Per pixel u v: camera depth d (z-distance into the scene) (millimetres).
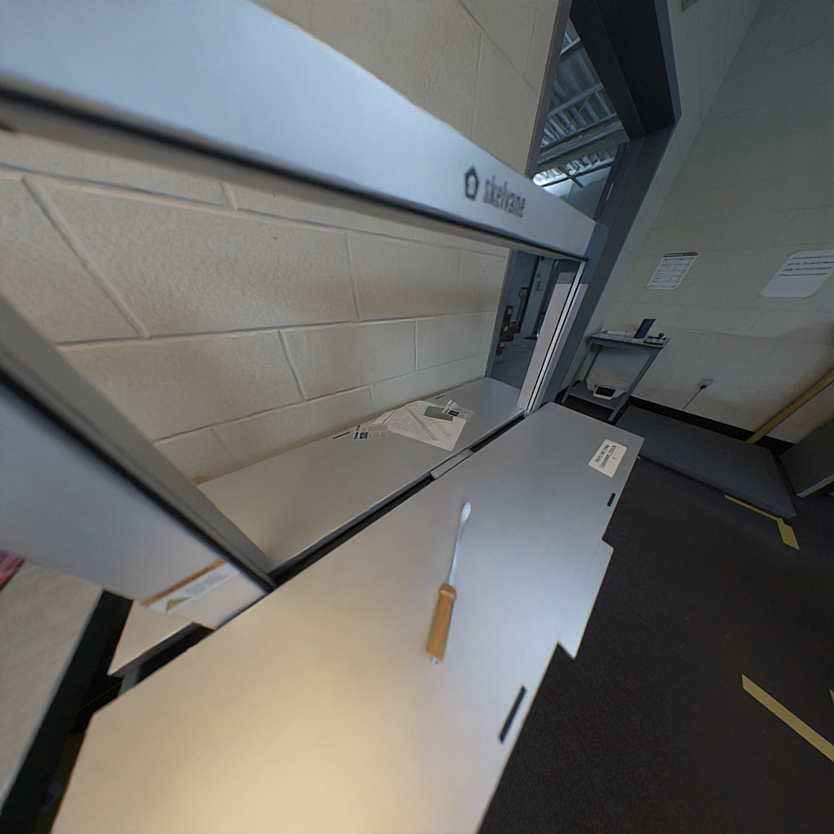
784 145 1312
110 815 162
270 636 245
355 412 689
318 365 547
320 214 419
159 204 303
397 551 327
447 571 306
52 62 79
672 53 899
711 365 1807
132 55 87
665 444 1648
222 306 389
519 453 529
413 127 158
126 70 88
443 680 221
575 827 498
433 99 453
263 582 273
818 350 1431
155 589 187
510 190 241
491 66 495
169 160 123
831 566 993
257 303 418
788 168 1324
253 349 446
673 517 1192
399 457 507
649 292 1954
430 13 392
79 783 172
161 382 383
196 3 91
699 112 1386
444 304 726
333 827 160
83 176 262
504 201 243
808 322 1428
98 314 311
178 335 371
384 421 640
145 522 161
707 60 1143
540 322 5738
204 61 97
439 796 170
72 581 286
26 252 261
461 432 601
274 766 179
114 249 297
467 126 520
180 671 222
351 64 126
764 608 854
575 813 511
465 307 799
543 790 534
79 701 223
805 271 1382
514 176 236
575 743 590
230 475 449
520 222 274
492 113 544
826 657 741
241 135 112
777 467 1558
